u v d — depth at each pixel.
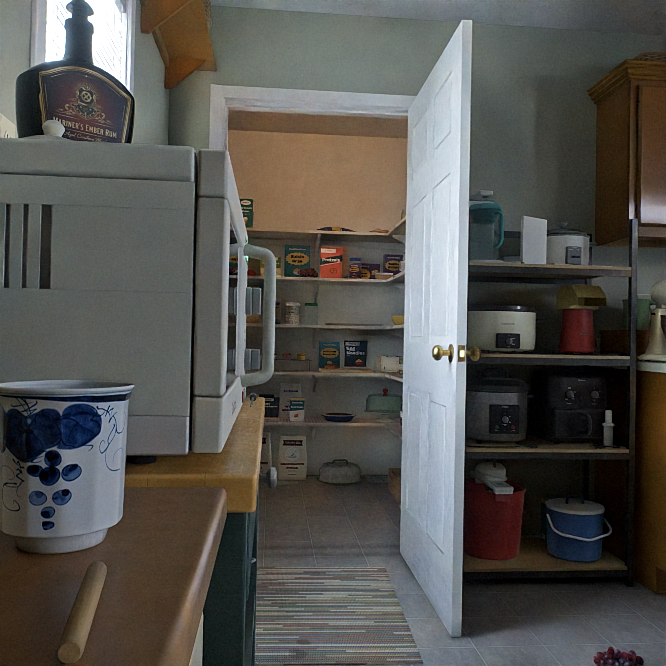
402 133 4.804
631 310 2.721
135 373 0.559
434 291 2.518
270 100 3.026
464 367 2.197
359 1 2.954
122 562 0.329
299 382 4.827
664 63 2.838
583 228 3.165
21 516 0.330
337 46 3.067
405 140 4.924
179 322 0.562
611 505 2.987
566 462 3.142
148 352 0.560
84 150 0.557
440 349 2.228
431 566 2.463
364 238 4.697
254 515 0.804
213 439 0.564
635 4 2.931
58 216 0.554
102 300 0.557
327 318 4.853
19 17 1.243
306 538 3.276
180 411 0.562
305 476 4.653
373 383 4.878
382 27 3.088
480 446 2.688
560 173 3.158
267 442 4.627
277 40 3.041
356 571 2.805
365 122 4.580
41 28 1.323
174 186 0.564
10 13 1.201
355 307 4.873
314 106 3.069
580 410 2.814
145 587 0.297
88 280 0.556
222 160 0.568
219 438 0.565
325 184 4.864
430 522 2.502
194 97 3.003
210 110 2.992
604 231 3.075
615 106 3.000
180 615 0.269
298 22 3.051
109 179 0.559
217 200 0.567
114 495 0.353
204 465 0.586
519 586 2.683
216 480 0.547
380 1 2.950
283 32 3.044
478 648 2.129
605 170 3.078
